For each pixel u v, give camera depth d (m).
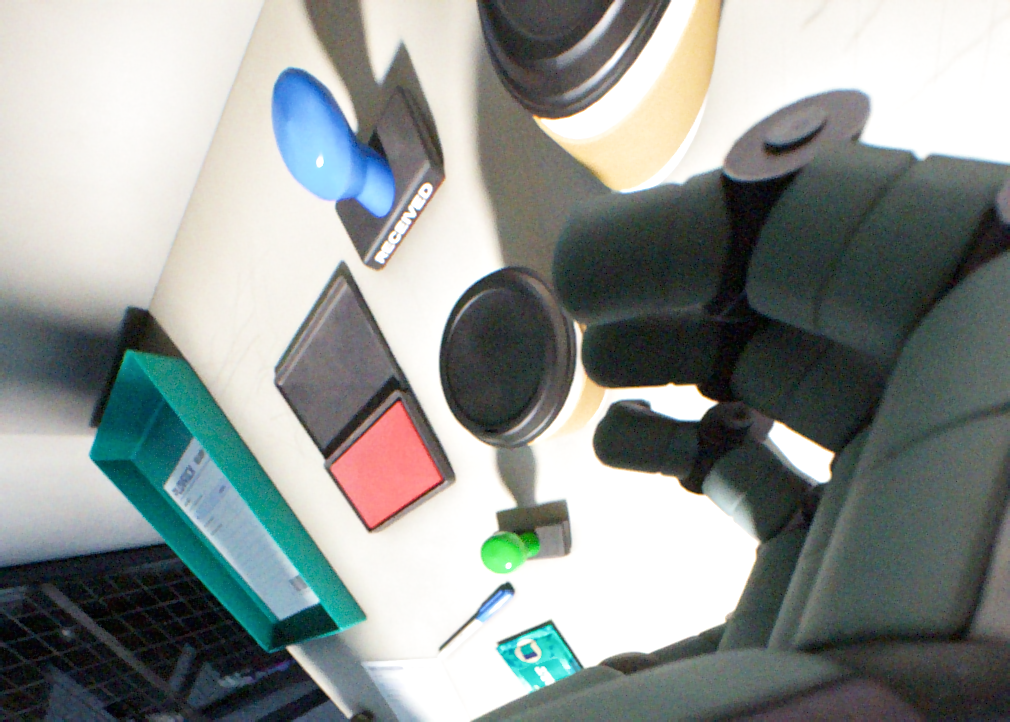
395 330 0.248
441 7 0.161
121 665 0.939
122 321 0.310
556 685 0.082
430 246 0.213
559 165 0.176
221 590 0.506
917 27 0.127
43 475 0.507
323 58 0.183
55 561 0.814
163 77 0.191
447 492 0.310
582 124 0.124
